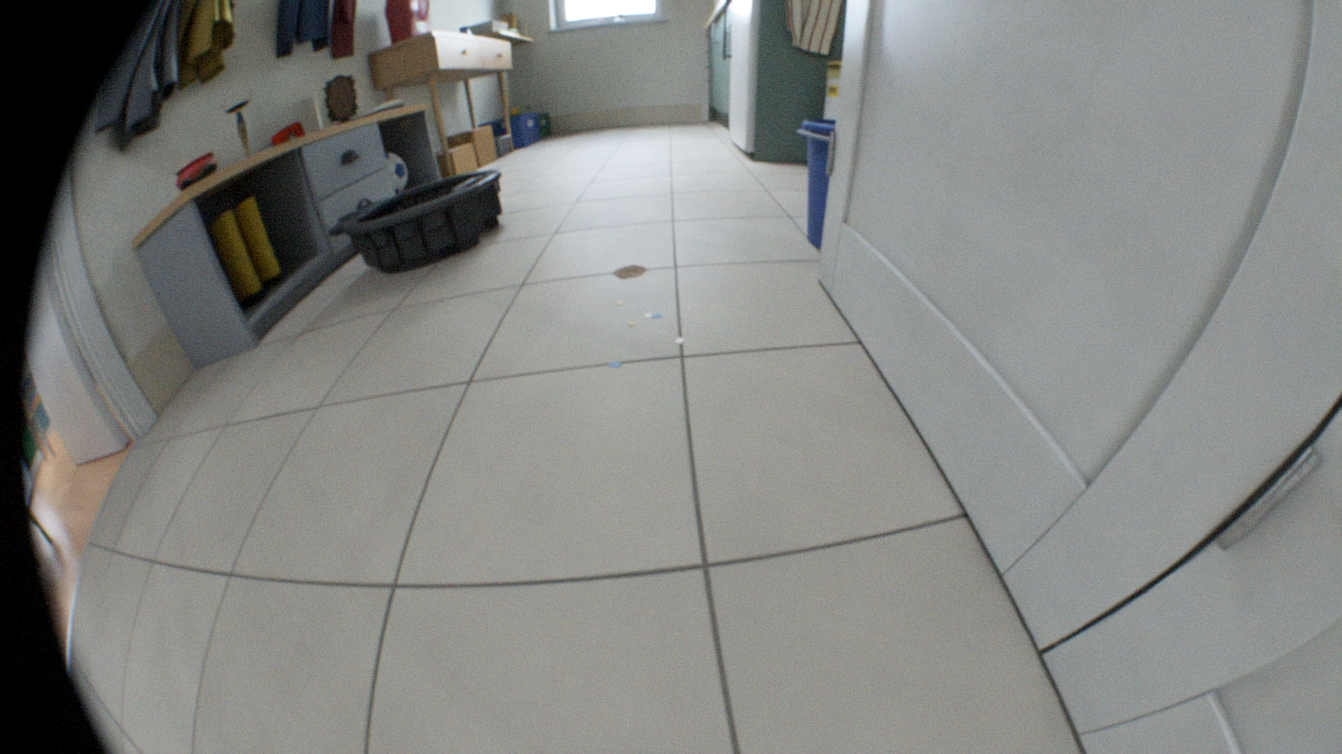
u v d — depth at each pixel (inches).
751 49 51.63
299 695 7.06
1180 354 6.42
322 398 17.78
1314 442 3.47
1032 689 10.12
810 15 46.97
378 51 38.32
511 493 14.69
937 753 8.99
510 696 9.38
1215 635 5.11
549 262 30.82
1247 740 3.64
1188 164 5.13
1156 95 5.17
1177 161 5.35
